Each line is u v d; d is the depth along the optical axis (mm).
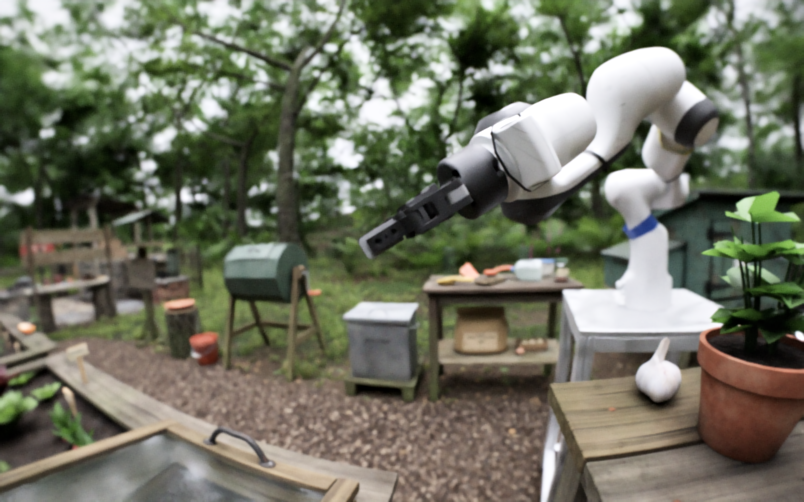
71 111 10671
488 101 9936
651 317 570
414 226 244
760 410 115
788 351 126
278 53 13006
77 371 726
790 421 100
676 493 127
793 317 118
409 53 10280
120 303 4311
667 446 176
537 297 1506
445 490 975
